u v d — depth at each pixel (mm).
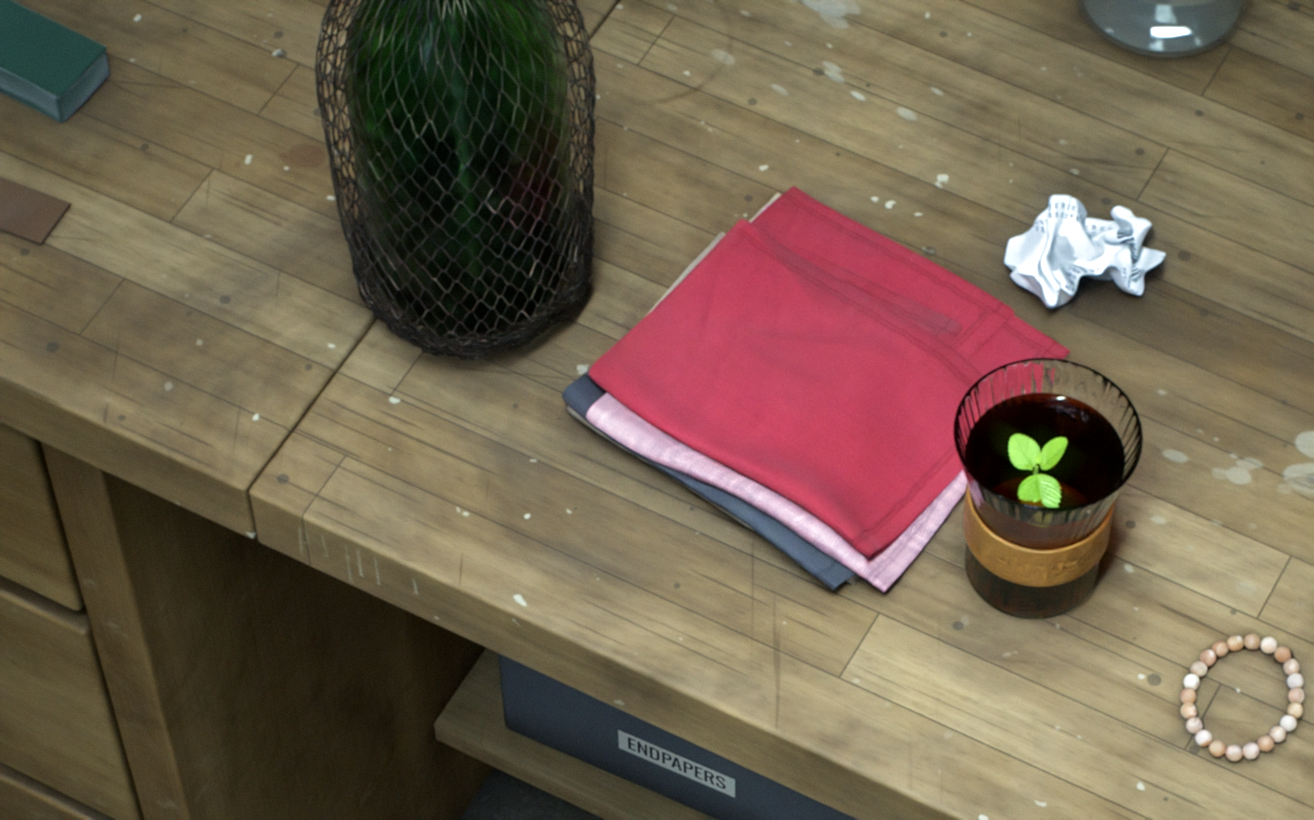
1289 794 1601
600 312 1743
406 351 1731
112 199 1782
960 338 1722
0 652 2098
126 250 1764
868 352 1708
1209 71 1827
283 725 2233
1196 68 1828
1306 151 1799
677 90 1819
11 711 2162
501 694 2503
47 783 2226
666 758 2410
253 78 1824
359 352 1730
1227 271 1758
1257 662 1638
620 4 1851
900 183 1787
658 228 1771
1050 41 1837
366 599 2271
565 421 1709
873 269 1745
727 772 2387
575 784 2465
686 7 1849
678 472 1673
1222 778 1606
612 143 1800
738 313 1721
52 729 2151
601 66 1828
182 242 1767
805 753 1619
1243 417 1711
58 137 1804
